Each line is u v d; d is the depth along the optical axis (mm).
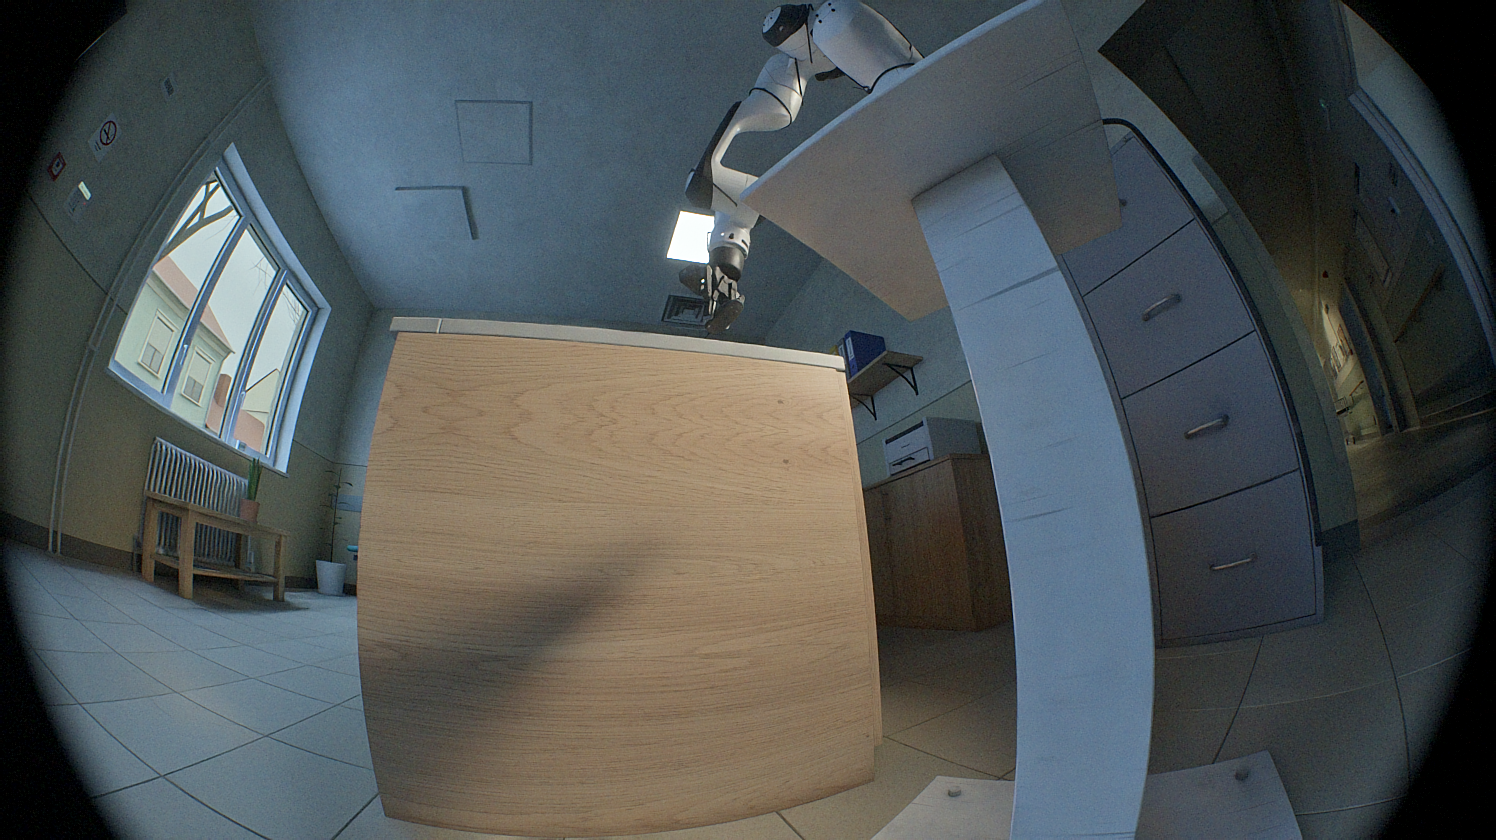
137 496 594
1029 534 250
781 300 4347
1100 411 228
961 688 872
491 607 443
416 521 442
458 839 282
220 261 1237
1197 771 196
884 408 2847
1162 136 941
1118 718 165
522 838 327
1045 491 248
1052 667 212
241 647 567
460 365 530
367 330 3407
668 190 2885
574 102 2067
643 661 484
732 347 693
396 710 341
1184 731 298
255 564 1627
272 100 1102
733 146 2555
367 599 380
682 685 488
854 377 2707
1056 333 258
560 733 413
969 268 319
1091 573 211
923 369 2490
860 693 557
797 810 449
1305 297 3192
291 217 1807
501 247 3169
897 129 297
